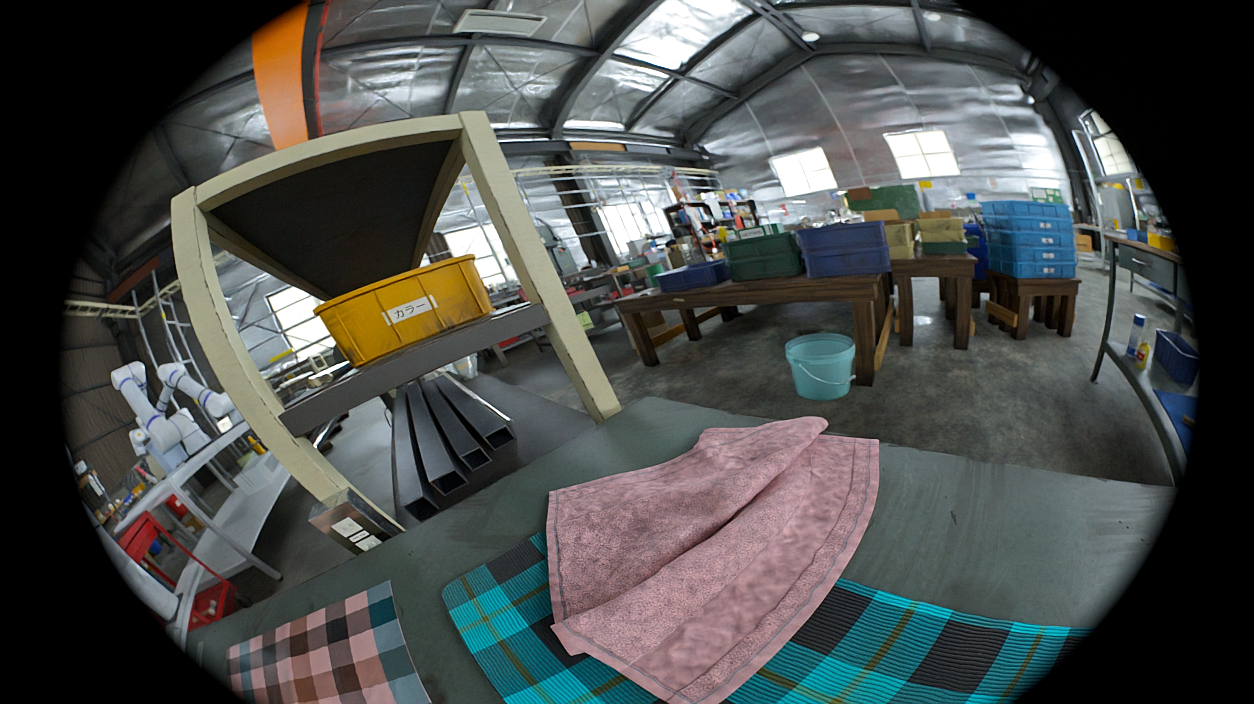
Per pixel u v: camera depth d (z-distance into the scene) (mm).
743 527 199
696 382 1810
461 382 1432
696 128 8164
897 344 1495
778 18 2212
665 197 8888
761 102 6149
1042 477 116
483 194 398
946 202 4834
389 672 97
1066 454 377
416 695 78
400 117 3461
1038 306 988
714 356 2124
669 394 1757
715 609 154
